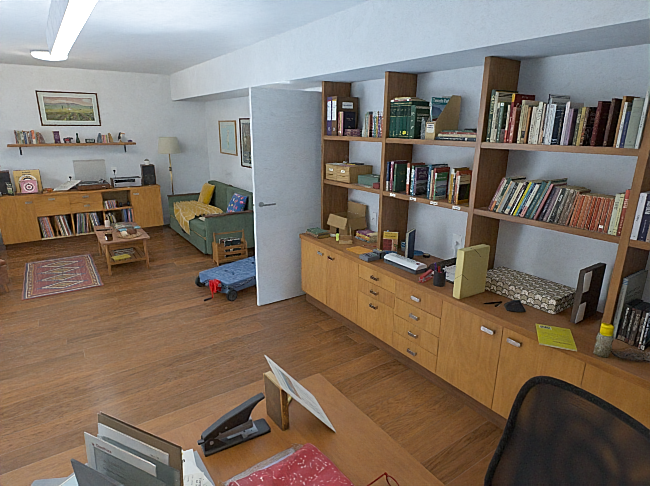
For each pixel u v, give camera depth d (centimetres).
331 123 375.9
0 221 565.5
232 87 476.9
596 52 216.8
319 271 381.4
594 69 218.8
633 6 155.3
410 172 304.1
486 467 216.7
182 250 586.8
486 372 240.7
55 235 616.5
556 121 210.0
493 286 259.1
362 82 373.4
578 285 215.4
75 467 86.4
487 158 254.5
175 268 513.3
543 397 128.8
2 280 431.1
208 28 352.1
